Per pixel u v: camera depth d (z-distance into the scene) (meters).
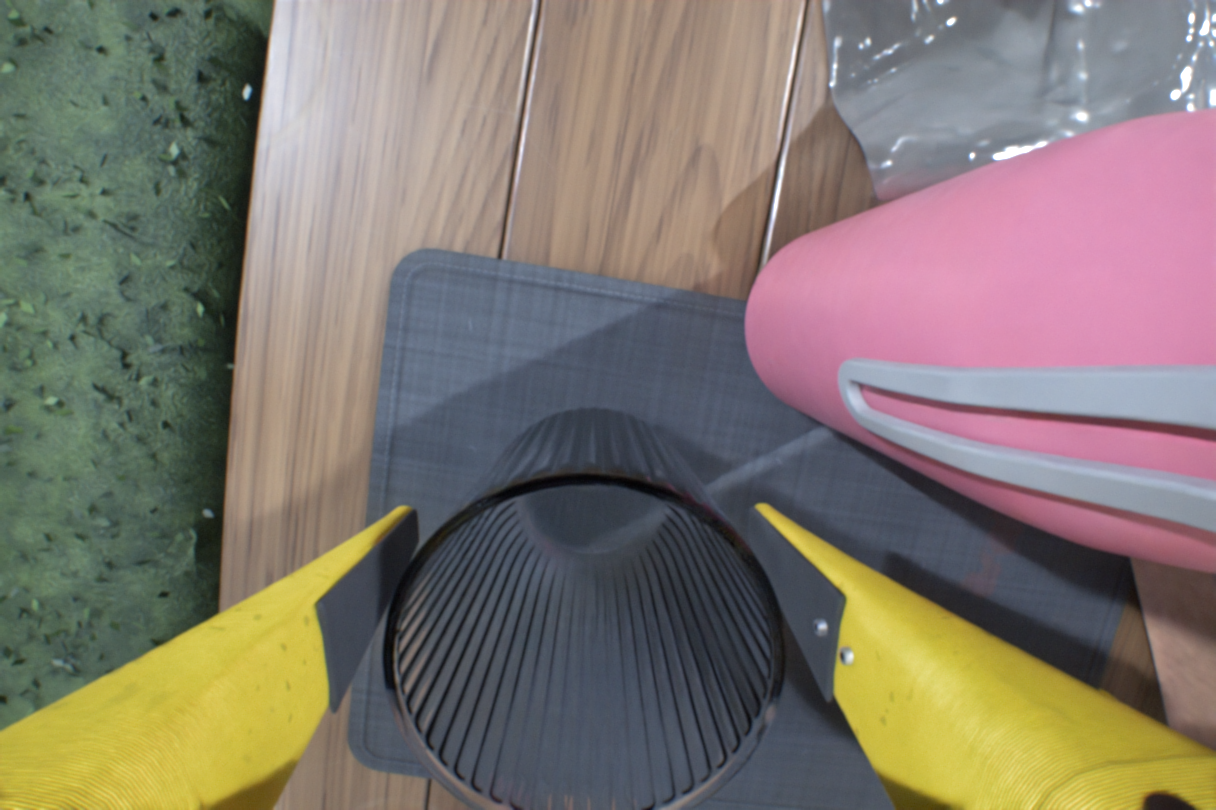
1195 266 0.057
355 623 0.097
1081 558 0.245
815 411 0.173
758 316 0.199
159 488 0.626
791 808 0.258
